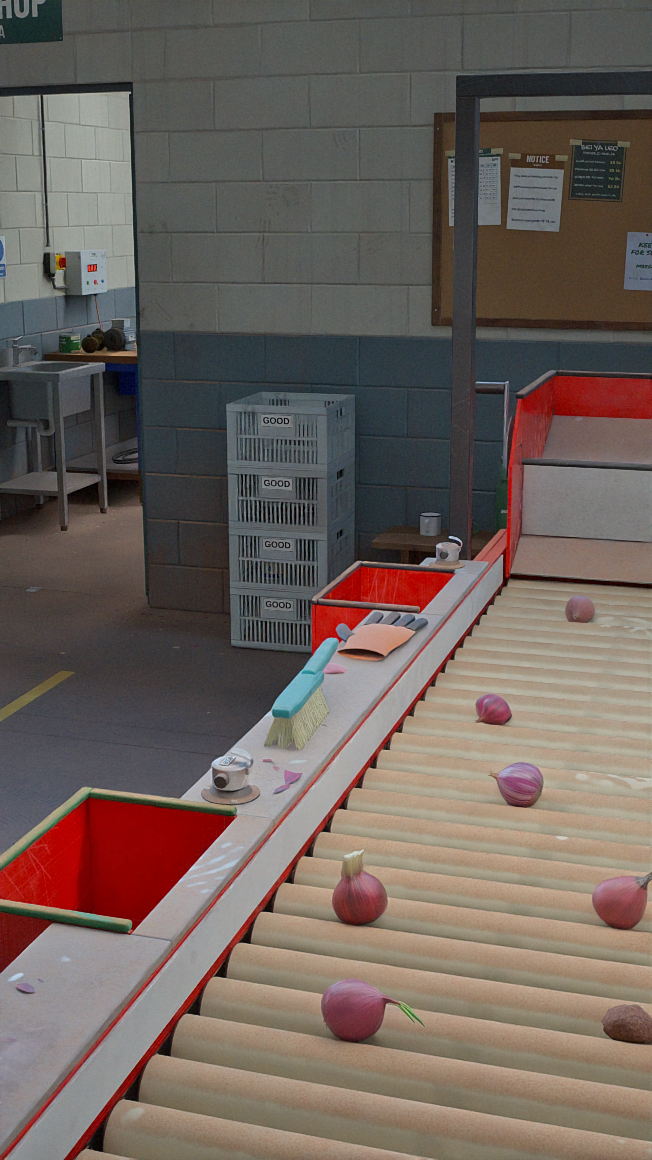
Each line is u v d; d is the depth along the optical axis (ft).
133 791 14.022
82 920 4.624
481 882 5.523
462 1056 4.492
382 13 17.477
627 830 6.014
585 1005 4.664
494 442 18.392
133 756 14.921
